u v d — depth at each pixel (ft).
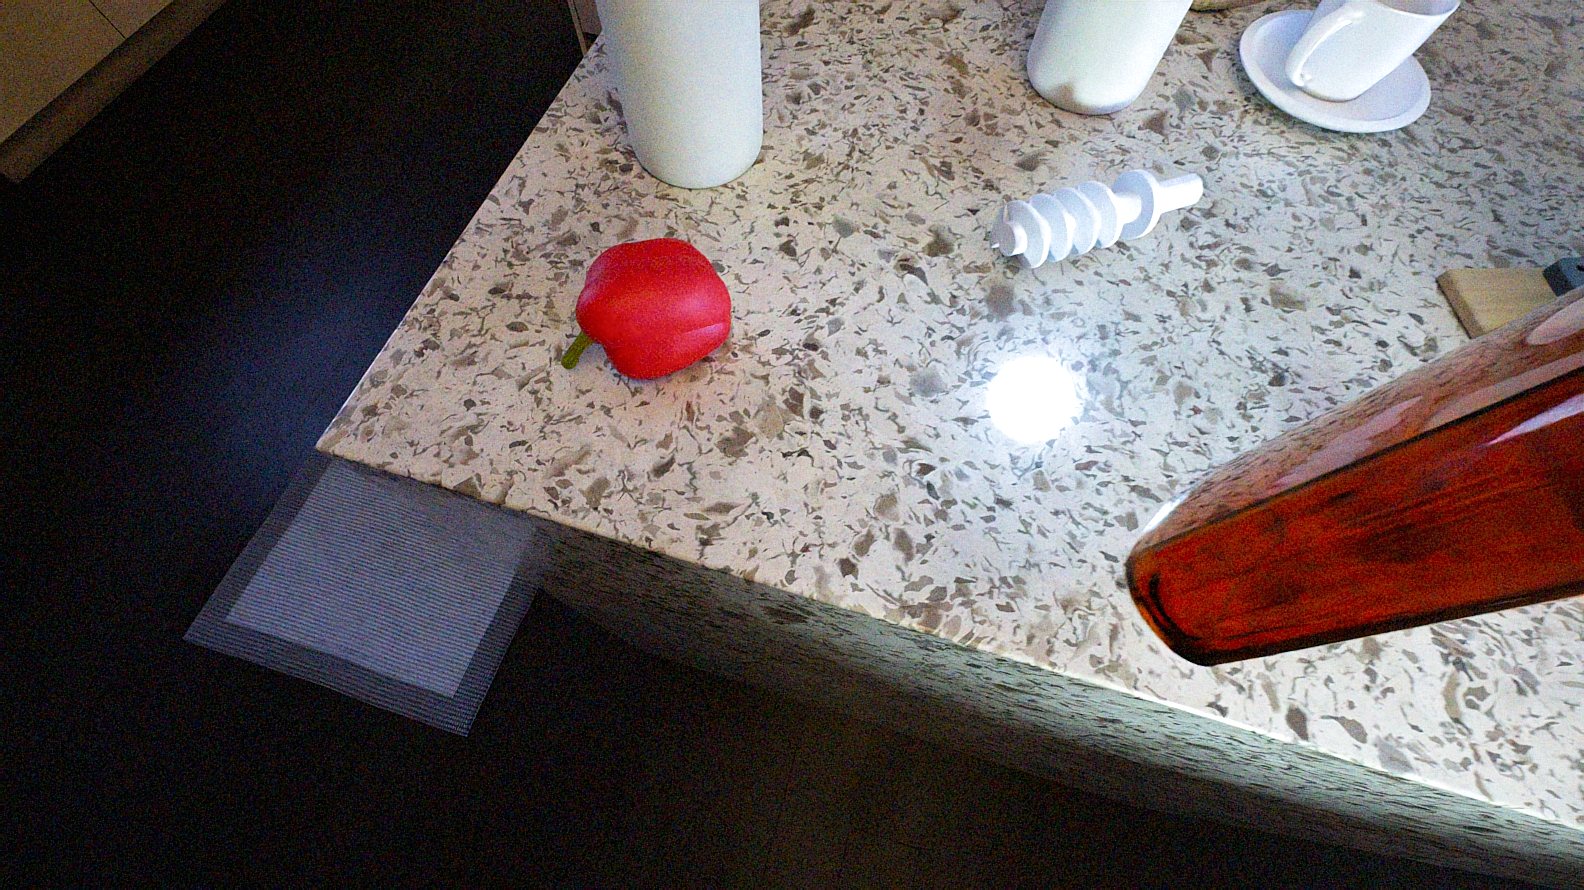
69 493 4.209
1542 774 1.019
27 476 4.248
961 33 1.774
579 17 5.711
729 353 1.303
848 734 3.754
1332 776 1.182
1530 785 1.012
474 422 1.217
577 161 1.517
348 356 4.722
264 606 3.933
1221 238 1.483
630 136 1.447
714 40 1.180
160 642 3.838
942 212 1.488
